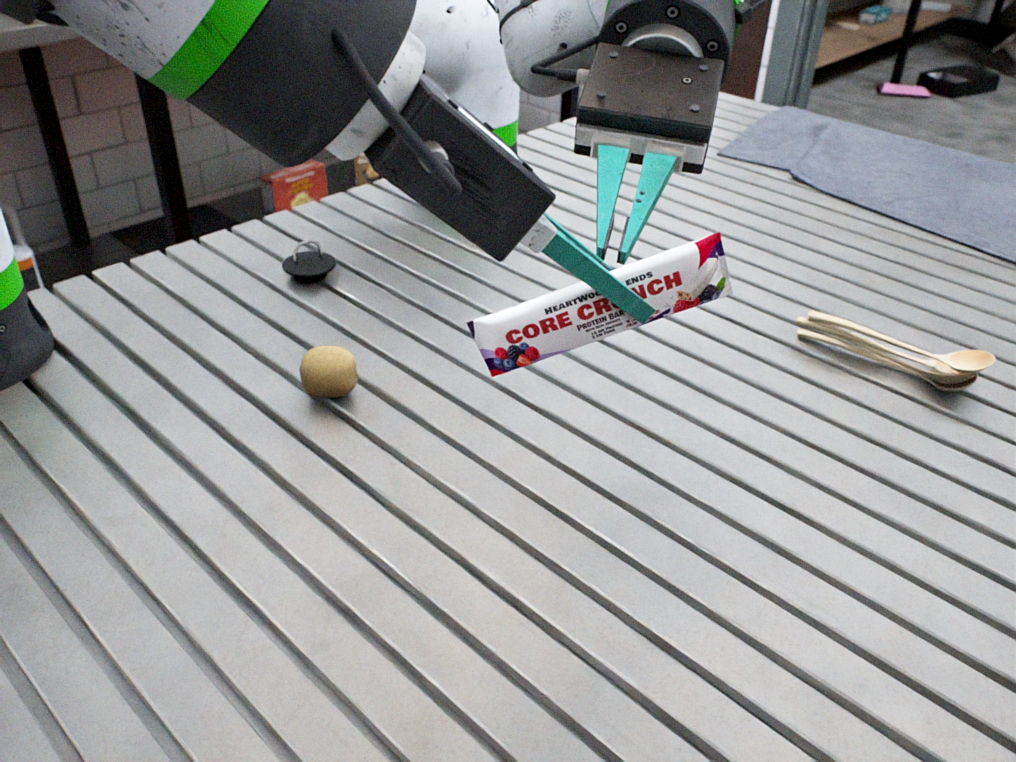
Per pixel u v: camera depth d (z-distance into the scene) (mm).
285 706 525
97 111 2346
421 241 1052
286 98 347
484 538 644
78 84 2282
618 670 551
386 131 382
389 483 692
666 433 753
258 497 675
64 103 2277
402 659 561
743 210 1160
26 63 2092
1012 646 574
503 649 562
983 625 588
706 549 641
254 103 349
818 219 1136
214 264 991
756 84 2515
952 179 1249
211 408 768
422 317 905
